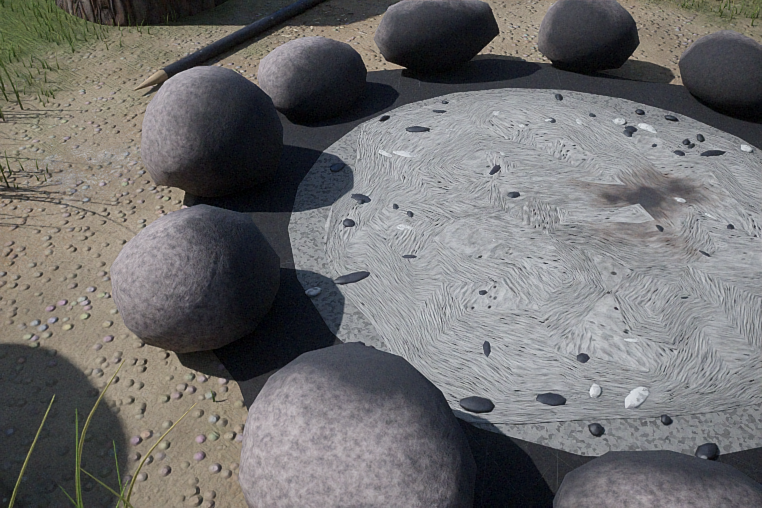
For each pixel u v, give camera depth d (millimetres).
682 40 1254
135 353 671
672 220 812
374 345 664
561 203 835
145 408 622
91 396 631
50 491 559
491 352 654
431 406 498
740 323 687
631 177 879
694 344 665
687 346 663
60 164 922
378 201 837
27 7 1339
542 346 660
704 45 1018
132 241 628
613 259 758
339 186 865
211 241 610
